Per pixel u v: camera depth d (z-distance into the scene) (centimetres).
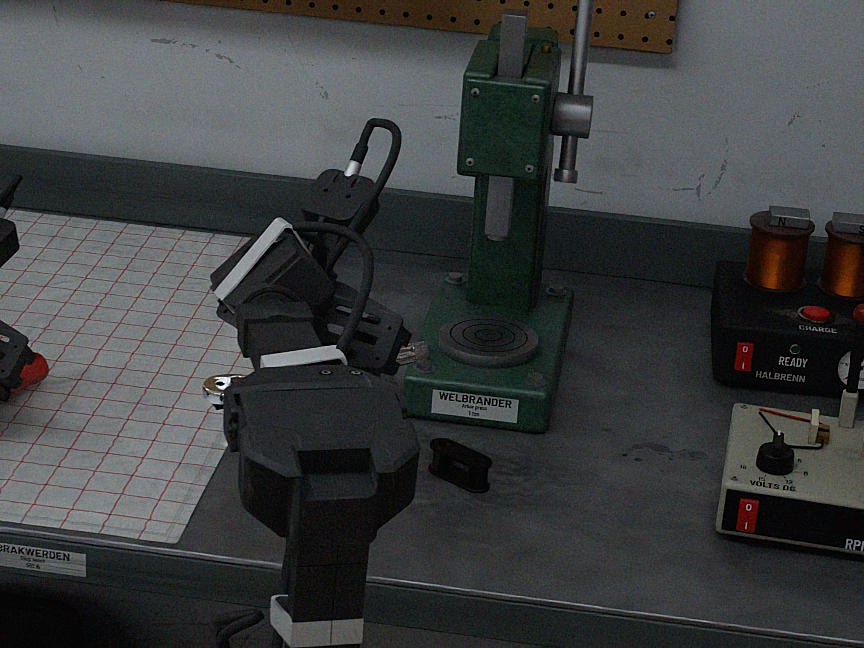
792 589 165.0
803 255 202.7
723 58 212.8
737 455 173.4
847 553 170.9
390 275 218.9
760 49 211.8
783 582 165.9
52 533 165.6
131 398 188.1
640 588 163.6
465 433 186.4
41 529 166.0
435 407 187.1
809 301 201.9
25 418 183.2
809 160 215.9
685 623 160.2
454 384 186.1
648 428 189.7
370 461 110.4
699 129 216.3
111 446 179.4
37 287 209.7
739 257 219.4
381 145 222.4
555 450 184.5
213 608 250.4
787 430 178.3
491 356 188.5
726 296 201.7
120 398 188.0
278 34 218.9
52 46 223.3
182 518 168.9
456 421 187.6
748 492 168.5
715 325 201.9
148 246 221.6
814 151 215.4
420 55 217.5
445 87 218.6
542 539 169.8
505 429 187.6
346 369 119.5
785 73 212.4
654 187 219.7
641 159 218.6
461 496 175.6
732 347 196.4
